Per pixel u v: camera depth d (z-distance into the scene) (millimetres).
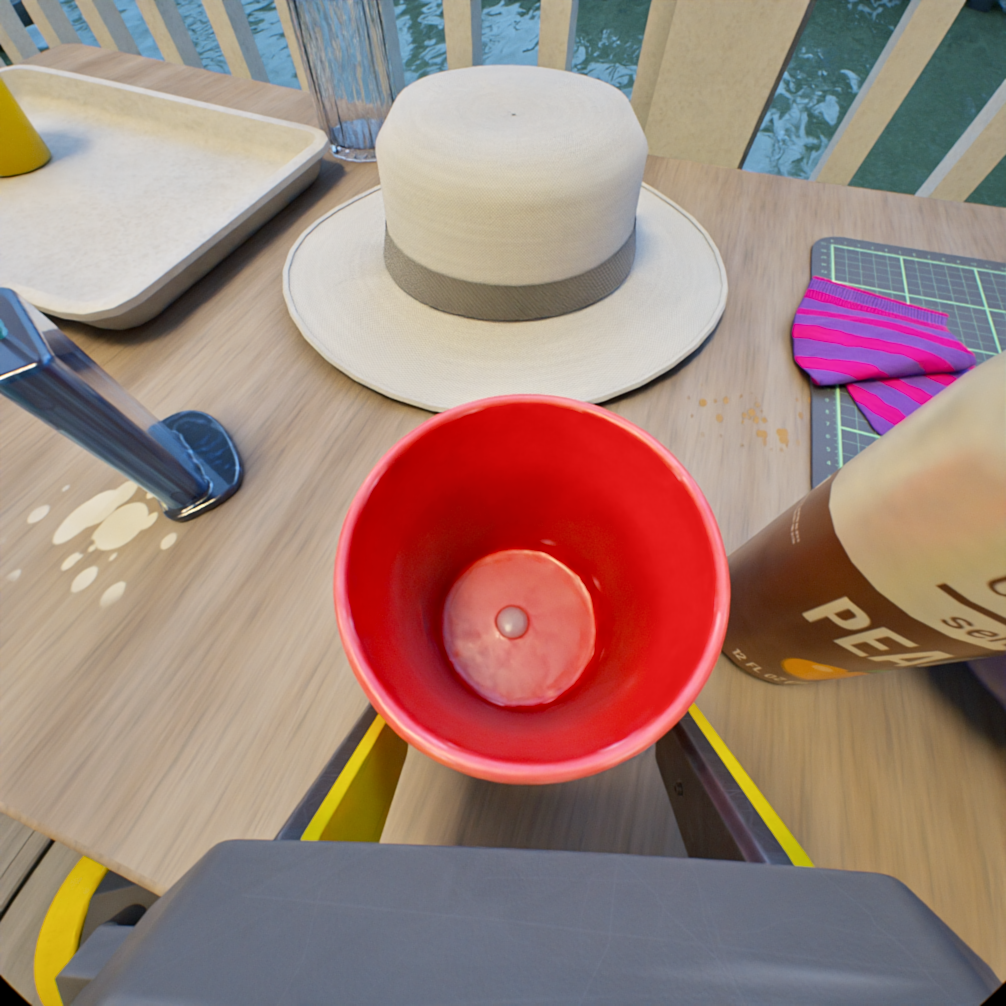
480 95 264
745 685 188
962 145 497
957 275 333
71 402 158
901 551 100
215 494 226
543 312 276
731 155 520
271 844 60
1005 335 299
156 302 292
